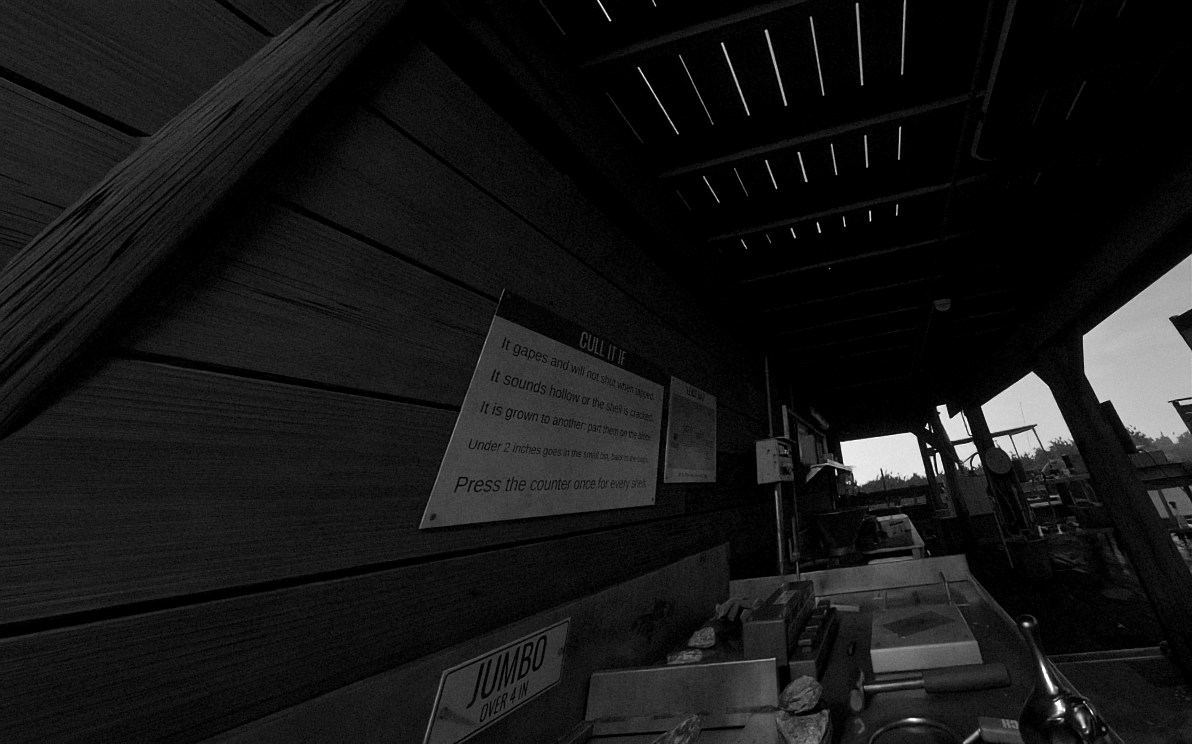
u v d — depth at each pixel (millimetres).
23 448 261
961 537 6622
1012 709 467
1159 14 1186
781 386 2628
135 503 296
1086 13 1204
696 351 1375
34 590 256
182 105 358
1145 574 2194
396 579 438
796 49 1192
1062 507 6514
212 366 346
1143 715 1836
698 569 991
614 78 994
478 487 545
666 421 1079
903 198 1543
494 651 477
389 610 427
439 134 598
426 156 571
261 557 349
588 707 585
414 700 395
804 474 2101
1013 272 2536
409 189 538
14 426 260
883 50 1228
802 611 751
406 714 387
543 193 792
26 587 254
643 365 1020
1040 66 1179
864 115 1235
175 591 305
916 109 1198
